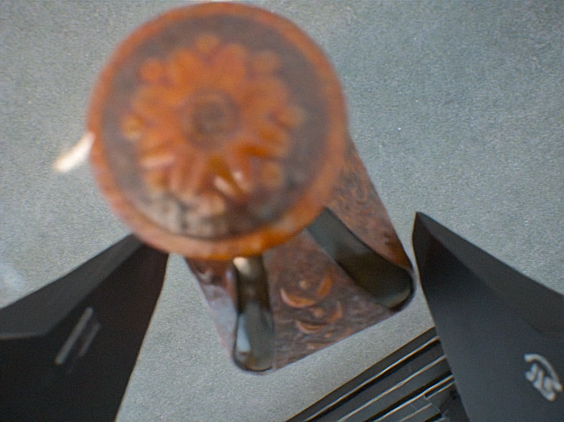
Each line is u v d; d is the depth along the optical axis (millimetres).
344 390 438
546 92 322
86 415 88
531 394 76
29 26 307
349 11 301
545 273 389
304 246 101
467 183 353
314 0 298
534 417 76
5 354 65
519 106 327
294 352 111
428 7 299
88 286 88
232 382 448
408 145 340
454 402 377
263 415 468
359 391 430
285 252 101
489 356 88
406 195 358
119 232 376
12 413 67
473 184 354
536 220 367
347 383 442
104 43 311
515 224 368
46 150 345
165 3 300
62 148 344
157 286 117
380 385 408
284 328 105
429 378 390
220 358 435
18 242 381
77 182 356
